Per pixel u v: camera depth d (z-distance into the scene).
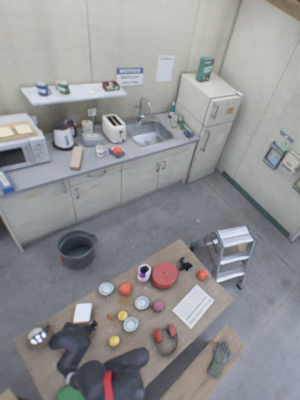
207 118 3.028
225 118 3.280
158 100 3.105
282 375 2.580
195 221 3.473
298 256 3.702
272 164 3.438
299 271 3.528
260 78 3.135
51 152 2.286
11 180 1.982
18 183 1.986
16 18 1.724
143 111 3.062
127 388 1.022
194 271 2.195
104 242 2.845
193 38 2.827
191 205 3.634
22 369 1.967
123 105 2.805
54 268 2.501
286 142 3.240
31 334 1.485
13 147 1.911
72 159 2.260
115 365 1.275
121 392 1.015
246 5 2.897
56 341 1.210
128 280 1.958
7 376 1.915
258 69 3.106
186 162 3.464
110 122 2.539
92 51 2.200
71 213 2.595
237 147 3.838
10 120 2.022
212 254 3.225
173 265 2.072
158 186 3.395
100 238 2.859
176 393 1.836
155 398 2.126
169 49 2.714
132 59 2.504
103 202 2.828
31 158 2.024
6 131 1.904
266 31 2.859
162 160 3.047
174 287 2.045
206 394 1.893
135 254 2.877
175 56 2.829
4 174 1.925
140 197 3.396
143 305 1.872
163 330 1.818
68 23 1.944
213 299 2.091
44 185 2.085
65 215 2.555
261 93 3.207
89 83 2.375
